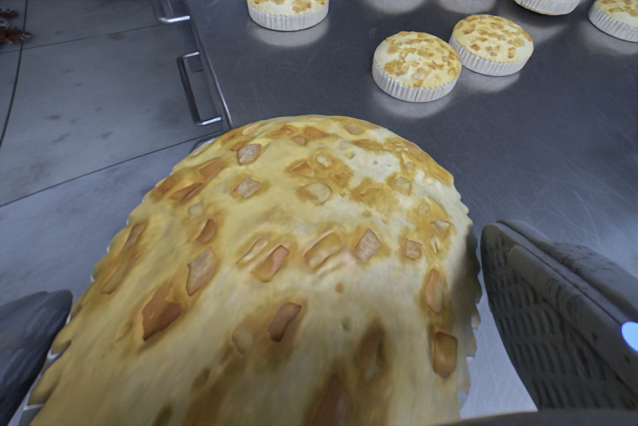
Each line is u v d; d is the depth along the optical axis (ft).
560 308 0.248
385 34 1.598
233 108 1.228
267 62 1.396
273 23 1.509
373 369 0.273
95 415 0.264
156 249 0.305
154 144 3.802
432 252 0.330
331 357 0.267
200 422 0.255
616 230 1.088
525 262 0.287
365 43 1.539
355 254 0.306
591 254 0.287
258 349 0.265
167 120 4.015
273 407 0.257
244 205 0.324
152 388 0.262
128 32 4.920
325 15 1.628
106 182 3.506
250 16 1.572
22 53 4.505
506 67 1.451
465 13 1.791
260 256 0.294
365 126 0.447
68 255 3.148
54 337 0.323
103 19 5.050
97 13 5.124
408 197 0.360
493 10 1.839
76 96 4.130
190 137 3.896
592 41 1.744
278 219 0.314
